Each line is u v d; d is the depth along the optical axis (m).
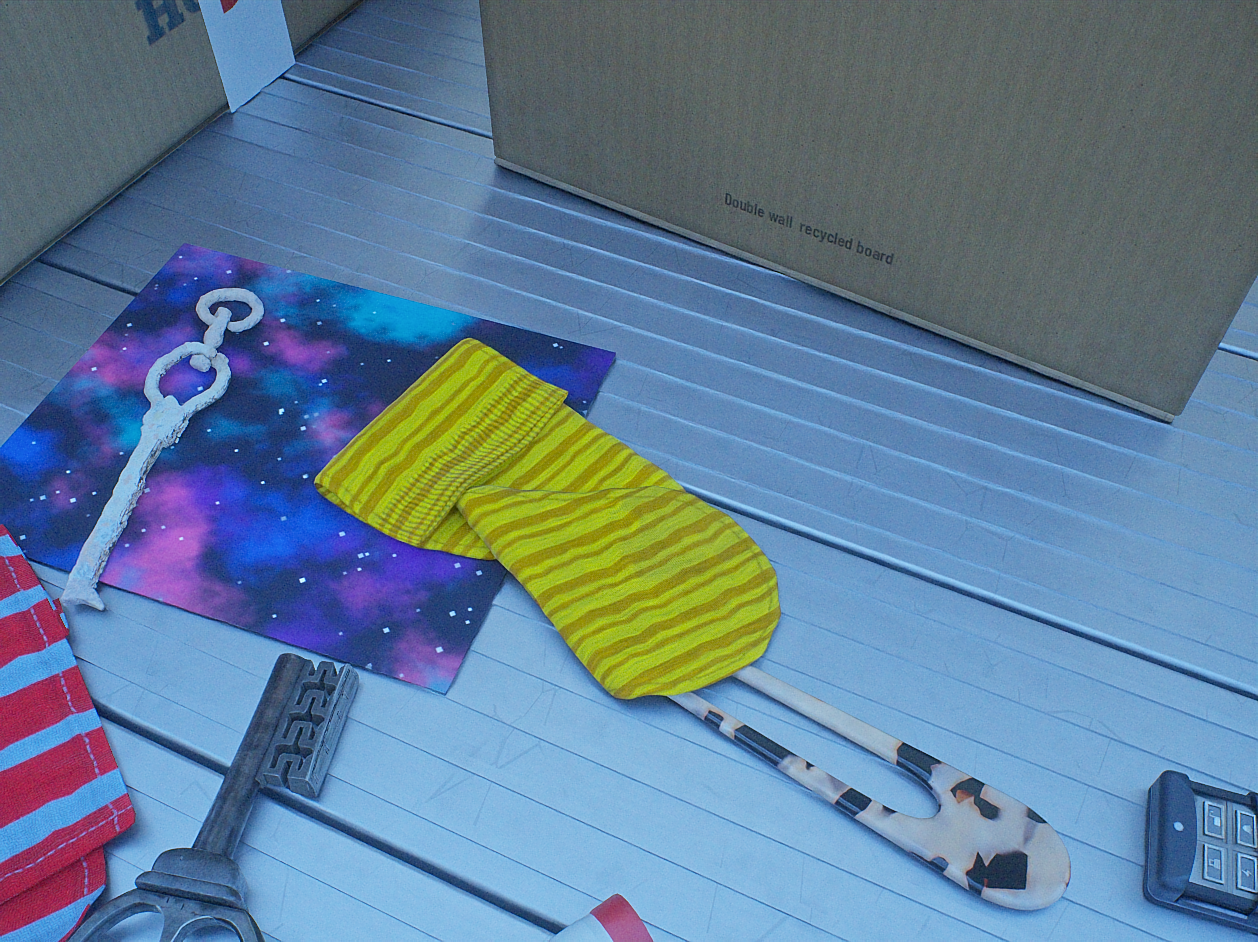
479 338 0.458
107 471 0.415
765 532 0.403
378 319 0.464
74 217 0.494
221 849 0.320
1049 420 0.435
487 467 0.403
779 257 0.479
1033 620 0.383
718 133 0.451
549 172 0.515
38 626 0.369
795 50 0.409
